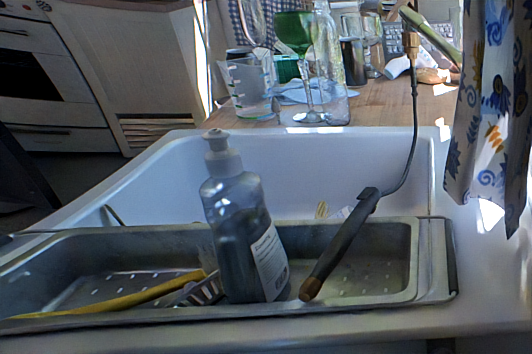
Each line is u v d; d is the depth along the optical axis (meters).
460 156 0.608
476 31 0.545
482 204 0.709
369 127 0.979
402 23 0.783
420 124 1.048
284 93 1.152
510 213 0.568
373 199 0.658
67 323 0.466
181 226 0.618
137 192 0.771
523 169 0.581
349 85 1.257
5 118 2.713
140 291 0.591
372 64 1.510
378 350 0.501
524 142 0.542
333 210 1.012
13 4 2.493
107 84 2.666
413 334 0.480
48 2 2.475
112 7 2.482
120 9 2.498
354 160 0.971
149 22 2.535
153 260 0.624
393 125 1.038
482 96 0.631
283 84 1.289
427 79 1.319
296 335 0.470
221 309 0.485
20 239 0.602
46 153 2.905
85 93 2.670
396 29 1.415
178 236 0.616
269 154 0.945
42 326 0.464
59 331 0.470
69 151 2.827
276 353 0.486
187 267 0.632
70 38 2.549
